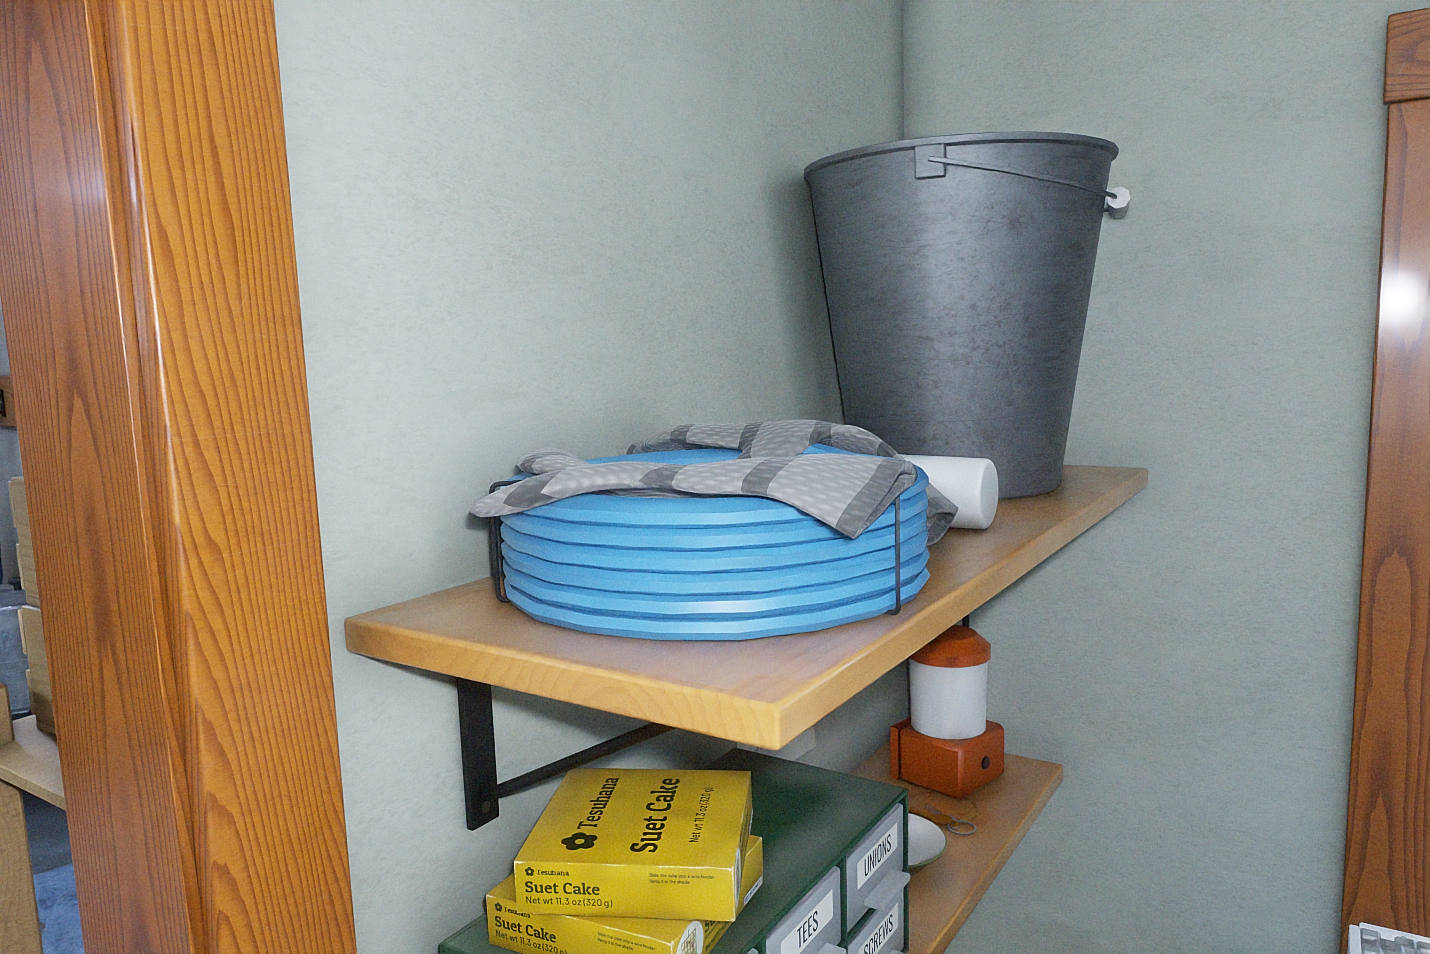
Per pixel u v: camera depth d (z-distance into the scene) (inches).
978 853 36.84
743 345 35.07
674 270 31.45
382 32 22.00
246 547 19.21
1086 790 44.93
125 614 19.05
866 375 34.83
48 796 29.38
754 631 19.09
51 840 81.56
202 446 18.40
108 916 21.25
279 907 20.19
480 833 25.65
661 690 16.99
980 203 31.39
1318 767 39.62
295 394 19.92
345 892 21.50
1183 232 39.80
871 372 34.58
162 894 19.73
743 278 34.85
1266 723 40.46
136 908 20.45
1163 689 42.51
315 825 20.79
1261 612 40.03
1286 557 39.28
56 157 18.22
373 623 21.31
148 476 18.27
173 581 18.35
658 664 17.94
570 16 26.95
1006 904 47.82
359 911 22.64
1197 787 42.27
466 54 24.01
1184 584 41.50
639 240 29.91
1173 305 40.34
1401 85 34.74
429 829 24.23
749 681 16.90
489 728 25.36
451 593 23.64
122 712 19.65
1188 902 43.10
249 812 19.54
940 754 41.26
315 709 20.66
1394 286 35.66
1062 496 34.38
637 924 21.66
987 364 32.71
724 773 26.12
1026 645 45.60
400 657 20.84
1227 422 39.81
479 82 24.39
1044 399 33.65
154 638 18.54
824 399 40.39
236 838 19.34
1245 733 40.95
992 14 42.78
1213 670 41.31
